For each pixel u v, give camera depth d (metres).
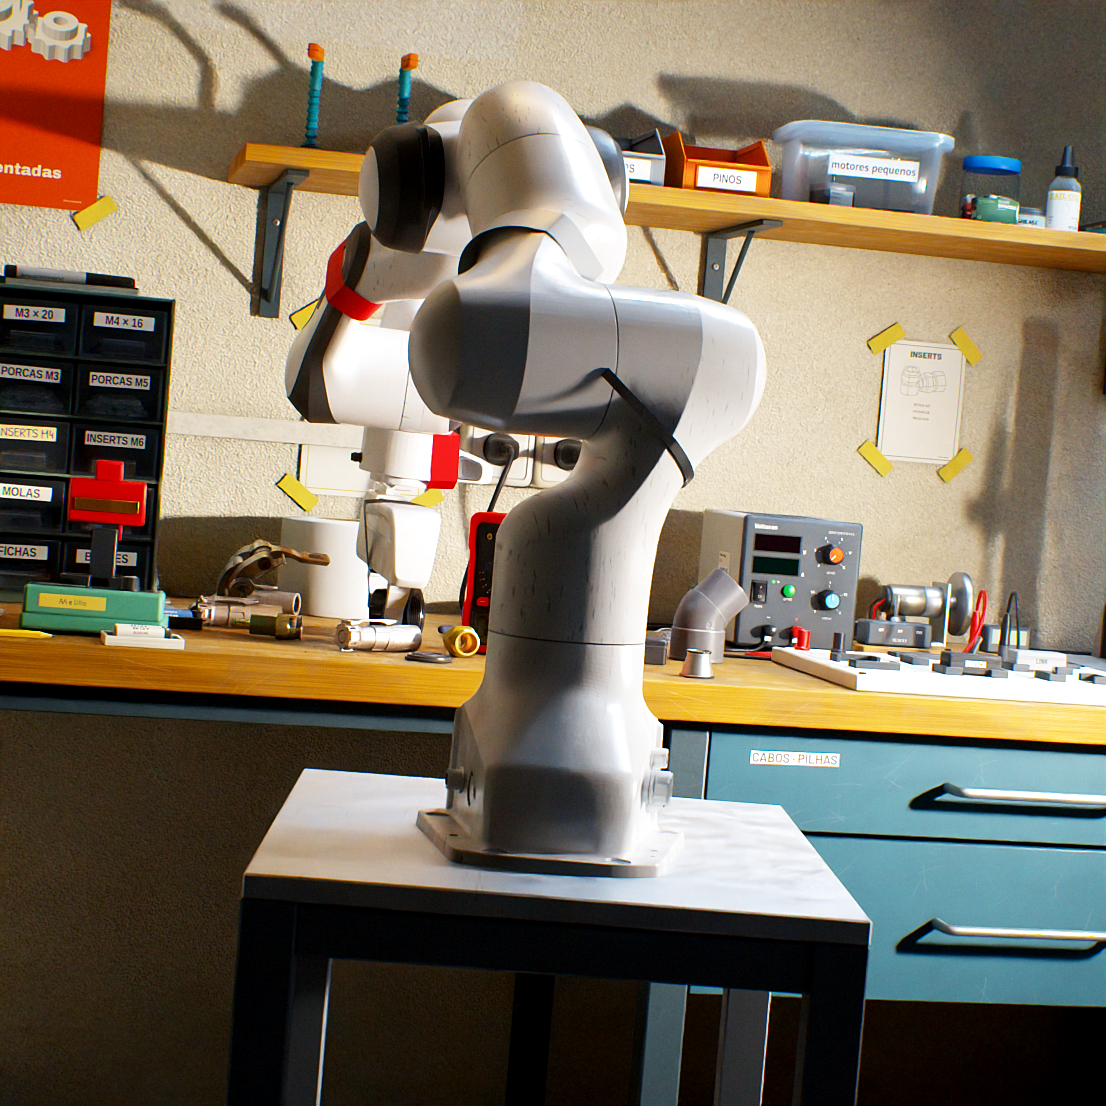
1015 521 2.966
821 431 2.906
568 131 1.759
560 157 1.728
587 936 1.439
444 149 1.851
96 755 2.744
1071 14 2.942
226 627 2.382
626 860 1.534
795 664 2.433
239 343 2.751
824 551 2.632
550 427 1.617
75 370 2.621
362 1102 2.834
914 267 2.919
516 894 1.436
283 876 1.432
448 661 2.195
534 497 1.641
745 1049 1.872
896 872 2.290
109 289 2.499
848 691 2.245
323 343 2.187
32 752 2.728
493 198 1.718
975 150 2.926
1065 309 2.963
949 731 2.259
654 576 2.872
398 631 2.258
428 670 2.149
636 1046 2.266
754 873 1.574
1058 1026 3.018
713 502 2.882
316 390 2.227
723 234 2.790
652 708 2.196
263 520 2.769
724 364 1.628
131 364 2.526
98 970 2.759
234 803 2.781
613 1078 2.898
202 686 2.107
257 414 2.760
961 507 2.950
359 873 1.458
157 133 2.717
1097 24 2.950
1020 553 2.970
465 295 1.584
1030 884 2.320
